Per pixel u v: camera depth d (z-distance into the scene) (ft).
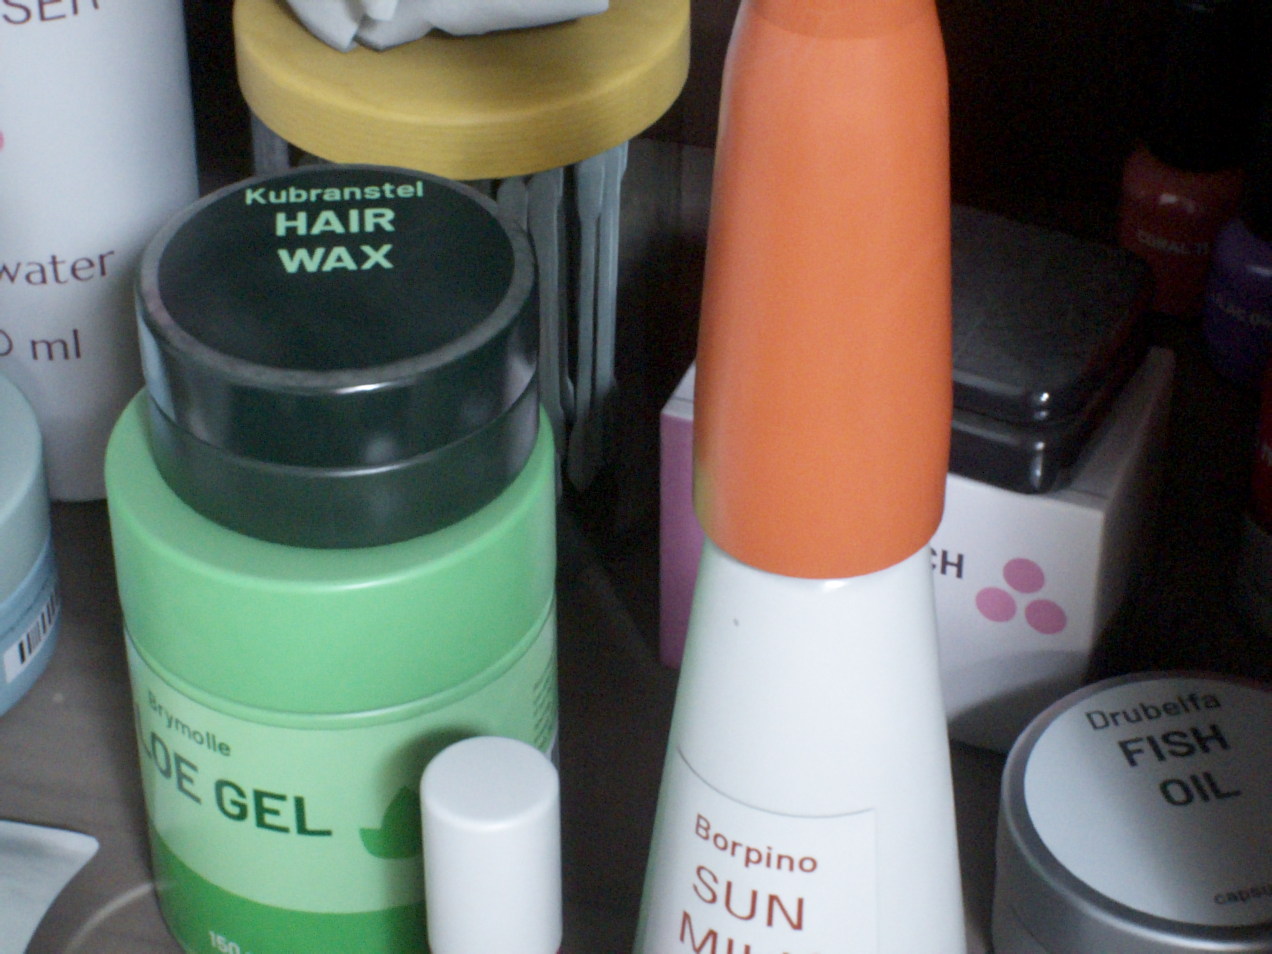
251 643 1.465
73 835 1.669
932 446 1.282
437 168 1.688
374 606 1.451
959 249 1.706
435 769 1.414
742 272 1.233
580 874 1.685
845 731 1.340
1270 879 1.540
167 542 1.465
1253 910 1.524
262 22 1.739
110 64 1.765
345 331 1.429
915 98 1.190
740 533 1.296
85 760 1.753
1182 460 1.959
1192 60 1.982
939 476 1.299
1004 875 1.591
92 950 1.643
